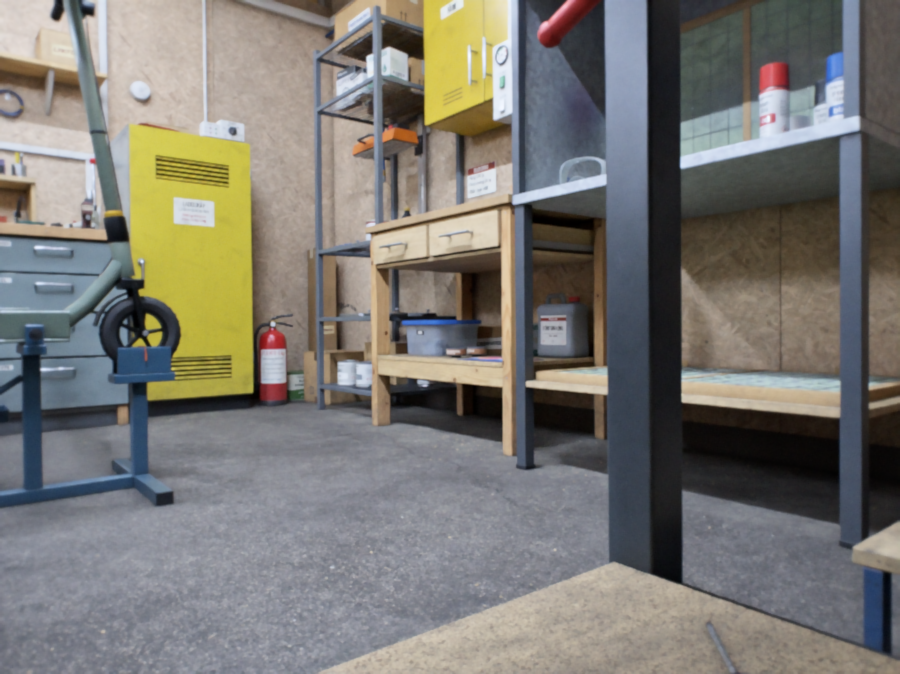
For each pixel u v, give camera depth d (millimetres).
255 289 4066
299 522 1507
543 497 1704
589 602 512
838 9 1766
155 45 3695
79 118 3449
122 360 1803
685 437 2352
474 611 1033
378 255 2856
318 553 1301
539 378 2030
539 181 2093
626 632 462
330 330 4179
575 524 1473
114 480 1813
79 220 3452
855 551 687
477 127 3108
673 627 469
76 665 879
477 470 2023
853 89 1274
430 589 1120
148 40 3672
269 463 2153
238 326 3513
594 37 2260
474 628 470
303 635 958
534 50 2076
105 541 1386
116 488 1816
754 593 1092
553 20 862
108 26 3545
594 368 2171
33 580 1176
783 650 434
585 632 462
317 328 3490
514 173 2025
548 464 2100
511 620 482
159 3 3707
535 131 2081
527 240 2022
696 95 2100
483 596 1089
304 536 1407
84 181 3465
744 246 2168
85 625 996
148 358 1845
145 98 3633
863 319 1284
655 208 568
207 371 3418
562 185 1870
